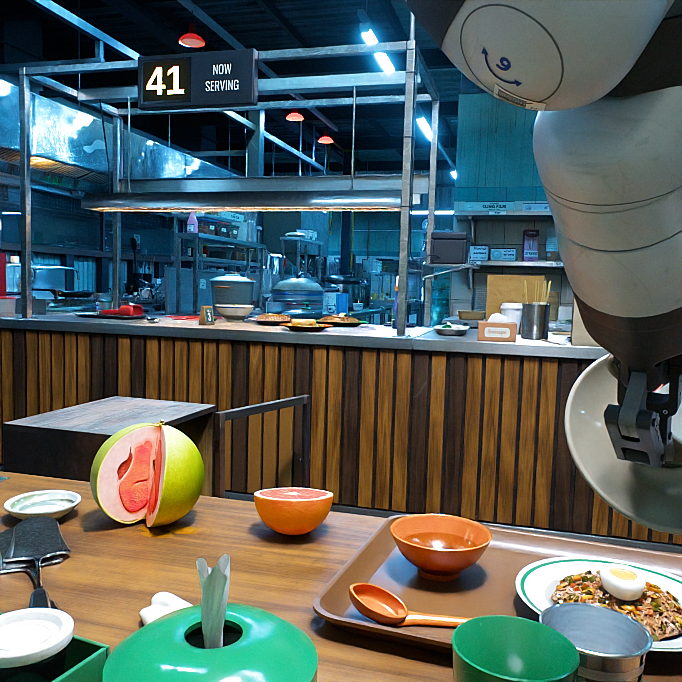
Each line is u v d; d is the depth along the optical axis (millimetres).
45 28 6708
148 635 392
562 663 422
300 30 6566
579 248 314
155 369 2658
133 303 5319
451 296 4862
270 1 5900
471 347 2302
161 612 631
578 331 2227
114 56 7511
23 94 2758
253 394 2553
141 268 9756
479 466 2356
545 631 436
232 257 5981
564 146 272
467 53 226
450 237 2683
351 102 3052
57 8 4205
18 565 756
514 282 2722
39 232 11045
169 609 634
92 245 12399
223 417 1989
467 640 438
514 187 4690
